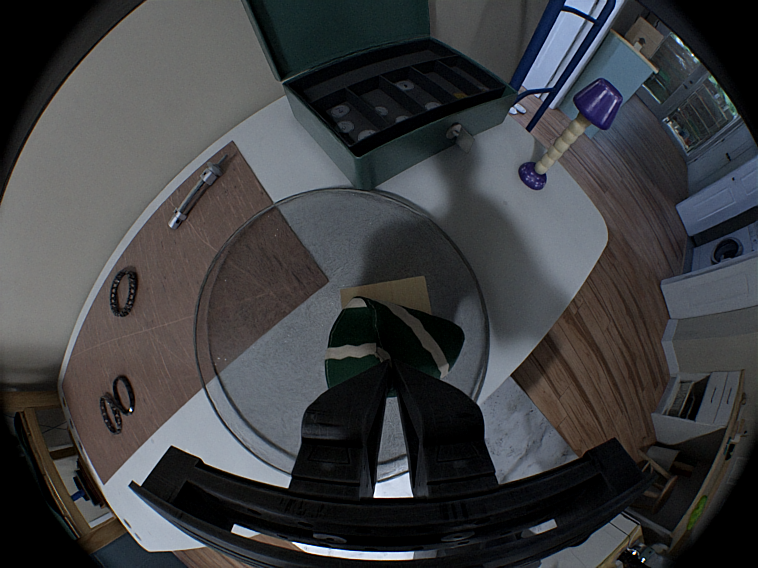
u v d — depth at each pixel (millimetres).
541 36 203
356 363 148
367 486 62
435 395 77
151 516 139
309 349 216
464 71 254
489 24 347
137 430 180
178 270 227
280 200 223
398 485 266
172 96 171
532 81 1196
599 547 305
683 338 743
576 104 134
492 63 516
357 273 230
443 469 50
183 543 135
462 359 218
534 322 226
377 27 219
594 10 378
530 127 650
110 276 223
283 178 253
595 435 837
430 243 238
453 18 303
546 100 518
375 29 221
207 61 167
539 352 935
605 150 1227
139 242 234
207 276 207
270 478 187
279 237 237
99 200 172
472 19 318
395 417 206
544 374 915
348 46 229
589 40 247
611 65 648
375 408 81
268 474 188
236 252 230
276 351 214
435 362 147
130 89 111
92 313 208
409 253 237
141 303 217
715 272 489
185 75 160
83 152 104
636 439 803
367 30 218
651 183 1216
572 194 260
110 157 151
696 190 1118
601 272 1019
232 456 189
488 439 281
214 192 248
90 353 194
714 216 708
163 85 147
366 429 64
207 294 213
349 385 89
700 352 586
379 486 265
